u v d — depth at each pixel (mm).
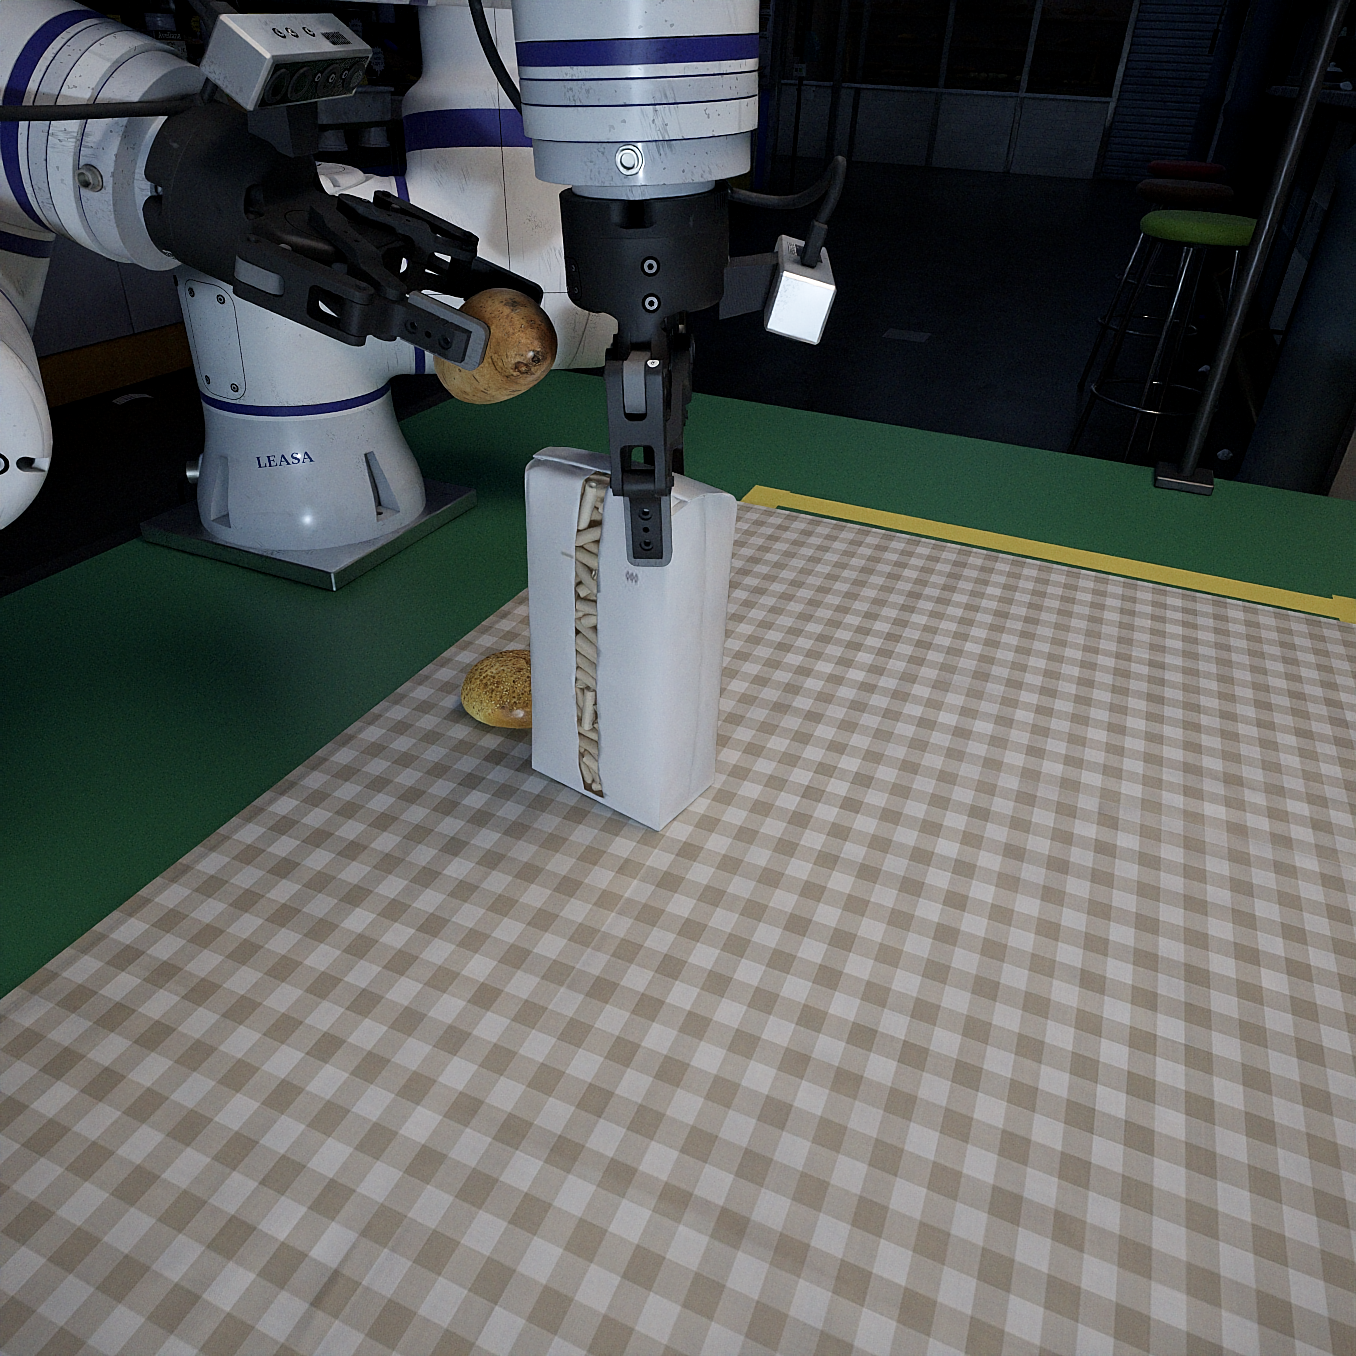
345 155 4220
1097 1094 449
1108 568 929
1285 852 595
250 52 395
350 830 578
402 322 440
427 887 542
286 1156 409
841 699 718
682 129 387
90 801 592
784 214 8233
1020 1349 358
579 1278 373
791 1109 436
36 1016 461
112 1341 349
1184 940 531
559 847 573
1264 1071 463
